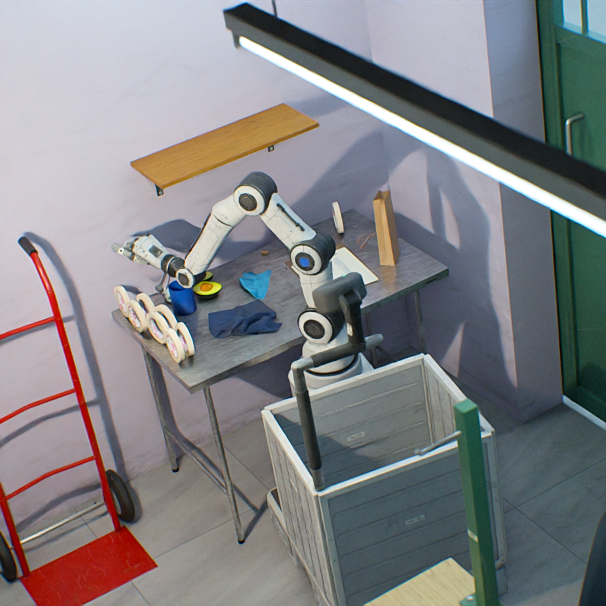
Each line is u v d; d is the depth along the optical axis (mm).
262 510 5049
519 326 5037
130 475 5302
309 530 4261
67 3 4446
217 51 4787
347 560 4161
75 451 5130
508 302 4971
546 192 1904
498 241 4868
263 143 4744
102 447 5185
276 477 4507
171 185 4900
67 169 4672
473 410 3060
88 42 4534
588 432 5145
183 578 4812
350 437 4552
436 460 4103
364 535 4139
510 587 4548
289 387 5533
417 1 4713
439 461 4108
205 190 4979
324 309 3775
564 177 1861
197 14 4694
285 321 4730
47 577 4909
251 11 2554
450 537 4259
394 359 5353
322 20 4953
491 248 4927
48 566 4956
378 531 4151
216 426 4654
